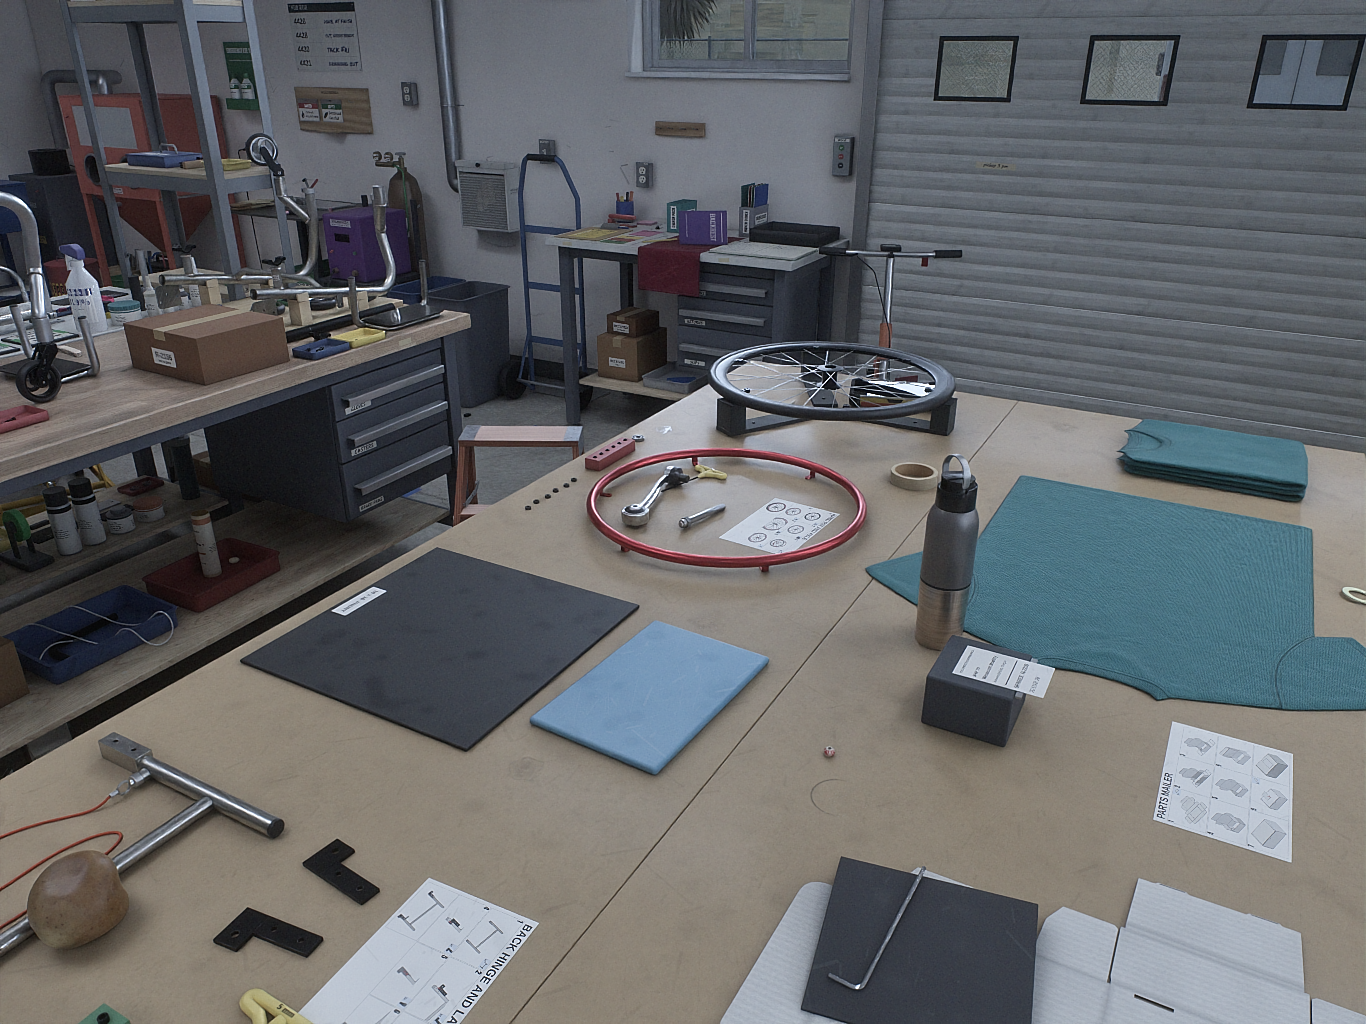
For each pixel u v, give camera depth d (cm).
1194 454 212.3
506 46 500.9
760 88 446.6
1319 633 154.1
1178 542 181.5
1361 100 343.5
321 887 107.0
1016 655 134.5
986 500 199.4
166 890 106.5
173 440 345.3
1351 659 146.7
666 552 171.9
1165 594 164.1
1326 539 183.8
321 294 304.8
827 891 106.2
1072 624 155.5
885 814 117.4
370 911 104.0
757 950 99.6
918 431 235.5
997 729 127.9
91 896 98.0
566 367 479.5
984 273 423.4
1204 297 386.8
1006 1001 92.6
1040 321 419.1
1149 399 409.2
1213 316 387.7
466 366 507.2
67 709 242.4
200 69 308.5
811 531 186.2
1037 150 397.2
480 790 121.0
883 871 105.3
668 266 426.9
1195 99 366.6
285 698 138.1
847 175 437.5
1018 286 419.2
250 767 124.8
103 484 385.4
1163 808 118.3
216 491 389.2
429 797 119.9
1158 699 137.9
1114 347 408.7
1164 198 382.0
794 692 139.6
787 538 183.6
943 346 442.9
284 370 265.1
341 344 280.2
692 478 207.5
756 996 94.4
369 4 531.6
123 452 234.9
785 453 222.4
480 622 155.3
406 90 534.2
